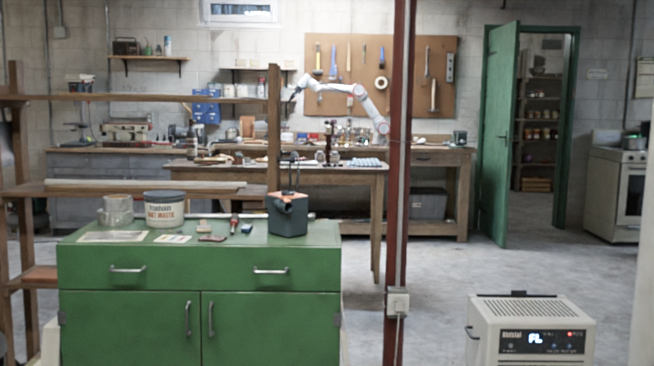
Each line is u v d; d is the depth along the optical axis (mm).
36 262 4680
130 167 5393
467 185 5463
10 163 2706
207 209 5471
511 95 5106
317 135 5936
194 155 4398
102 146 5450
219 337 1888
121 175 5410
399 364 2444
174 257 1844
